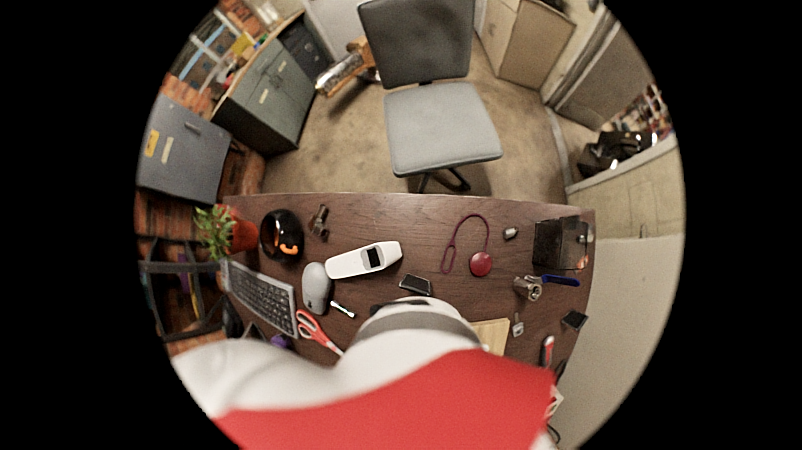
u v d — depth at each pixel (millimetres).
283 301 266
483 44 1116
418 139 590
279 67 684
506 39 658
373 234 277
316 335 259
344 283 274
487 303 237
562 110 878
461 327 59
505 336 207
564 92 713
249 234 286
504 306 231
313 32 852
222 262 337
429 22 324
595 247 224
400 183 1057
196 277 224
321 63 1232
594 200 568
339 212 291
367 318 260
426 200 273
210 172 508
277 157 1283
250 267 318
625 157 308
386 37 369
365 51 842
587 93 523
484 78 1087
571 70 473
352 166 1122
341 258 249
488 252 249
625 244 116
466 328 61
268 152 1210
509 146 990
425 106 601
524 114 1000
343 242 283
